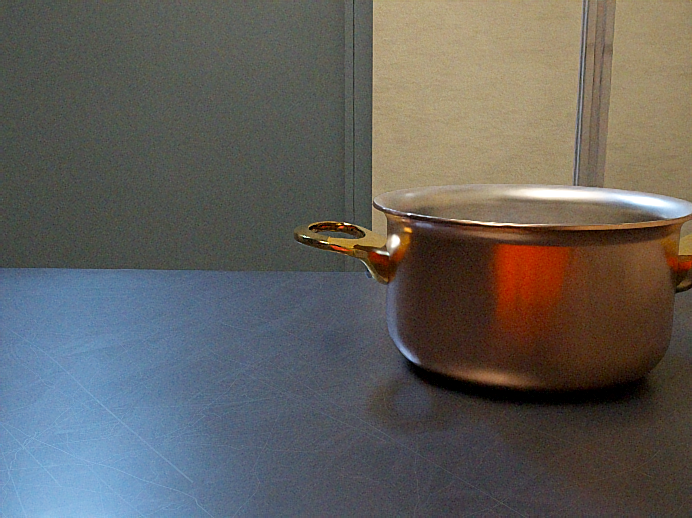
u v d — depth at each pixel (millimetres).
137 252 1253
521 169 971
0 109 1227
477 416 361
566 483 298
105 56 1195
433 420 356
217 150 1207
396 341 415
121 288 606
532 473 306
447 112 965
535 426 349
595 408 369
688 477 302
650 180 958
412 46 954
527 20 935
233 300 569
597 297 356
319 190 1204
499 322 362
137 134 1214
